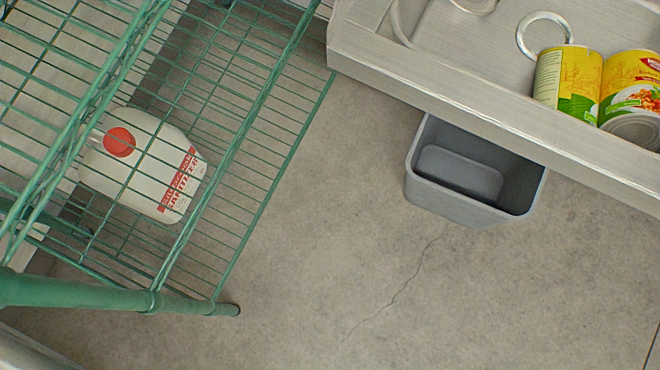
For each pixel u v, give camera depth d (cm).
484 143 133.7
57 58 109.1
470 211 122.9
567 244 141.0
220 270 140.5
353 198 144.2
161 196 97.6
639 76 64.7
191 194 111.4
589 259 140.1
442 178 144.5
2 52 95.6
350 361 135.2
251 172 146.1
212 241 142.1
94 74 122.4
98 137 88.9
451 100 58.7
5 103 42.0
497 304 137.8
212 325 137.5
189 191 109.5
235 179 145.7
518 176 132.4
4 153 107.3
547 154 58.9
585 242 141.0
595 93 66.3
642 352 134.9
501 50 74.6
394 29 60.7
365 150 147.1
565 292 138.3
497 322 136.9
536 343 135.7
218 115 149.7
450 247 141.1
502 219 117.4
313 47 153.9
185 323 137.6
